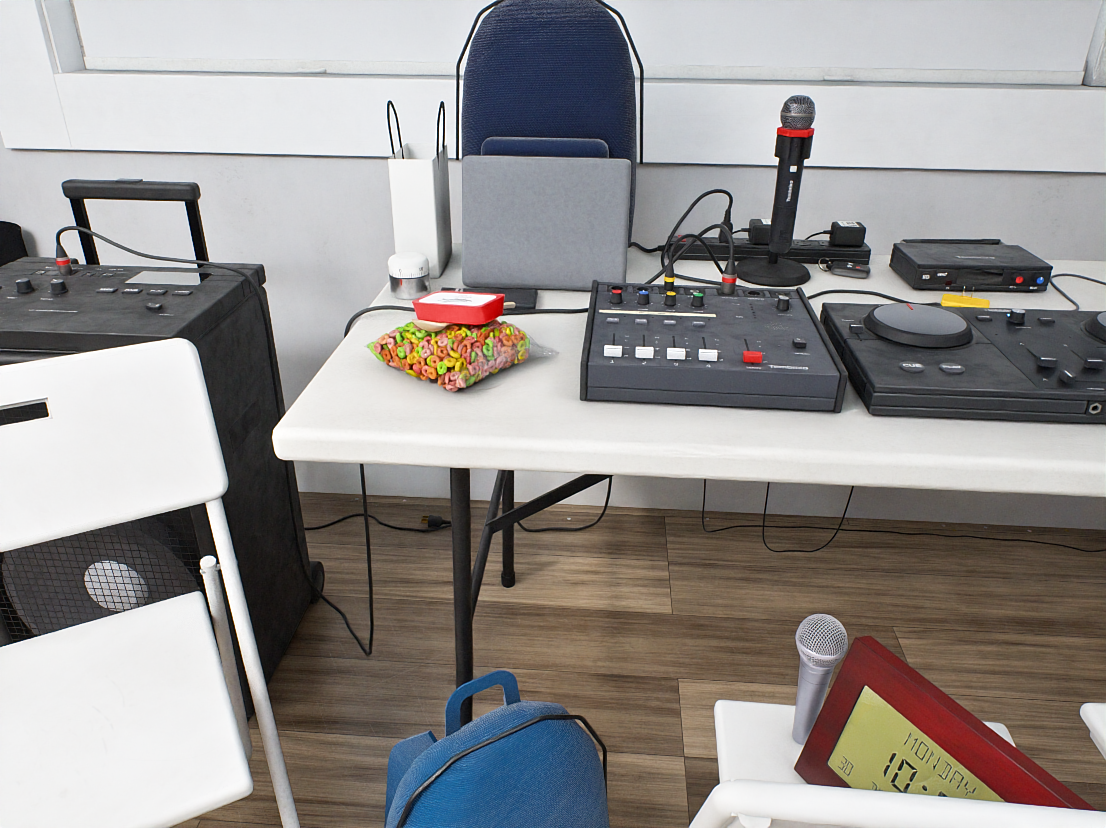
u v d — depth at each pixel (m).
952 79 1.622
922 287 1.312
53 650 1.005
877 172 1.679
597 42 1.247
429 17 1.636
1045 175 1.658
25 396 0.931
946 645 1.654
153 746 0.881
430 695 1.527
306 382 1.998
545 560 1.887
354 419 0.916
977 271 1.296
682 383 0.930
